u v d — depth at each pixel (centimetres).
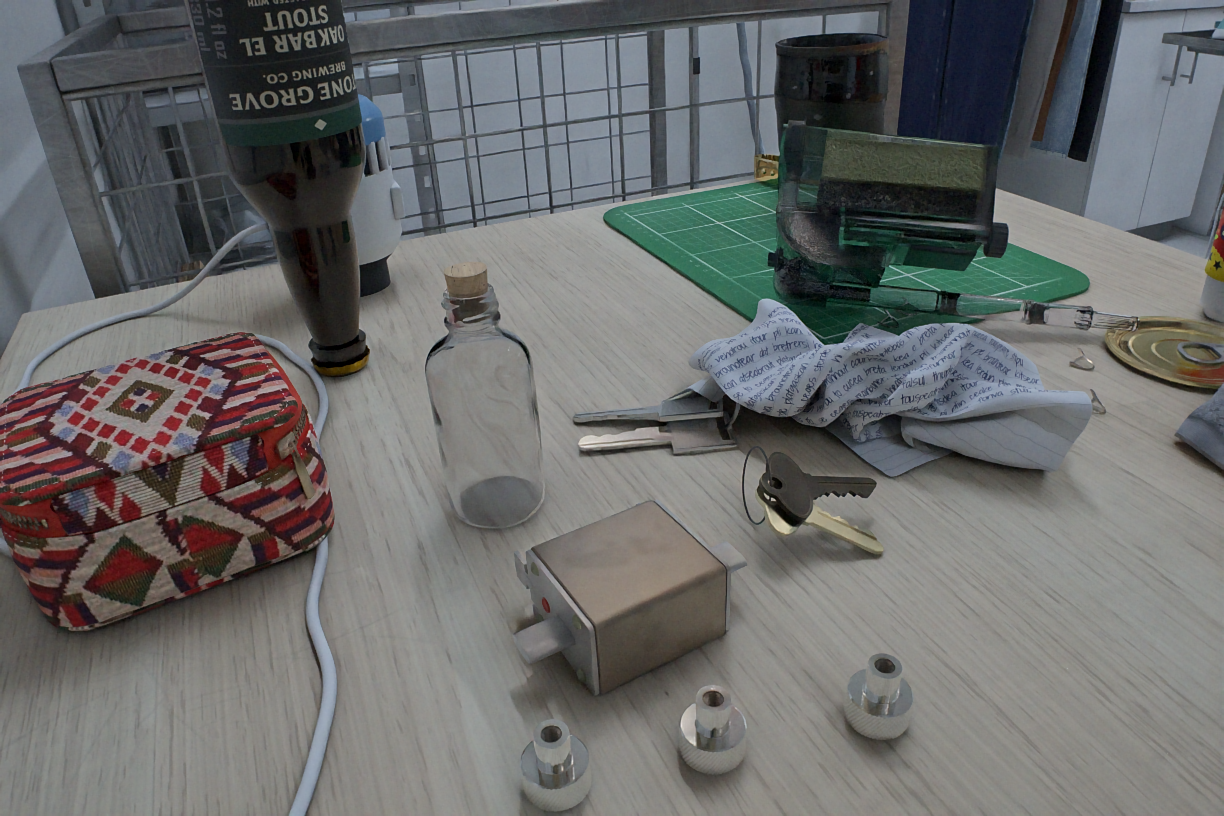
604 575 26.3
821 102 59.0
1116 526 31.5
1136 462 35.0
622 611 24.9
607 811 22.5
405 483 36.3
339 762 24.1
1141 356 42.8
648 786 23.1
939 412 35.8
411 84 122.9
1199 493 32.9
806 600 29.1
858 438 36.4
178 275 66.6
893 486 34.5
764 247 58.6
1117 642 26.5
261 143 37.0
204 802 23.1
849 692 24.2
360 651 27.9
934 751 23.5
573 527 33.2
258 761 24.2
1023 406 33.2
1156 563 29.6
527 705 25.7
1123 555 30.1
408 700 26.1
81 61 56.8
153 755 24.5
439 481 36.3
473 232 65.3
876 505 33.4
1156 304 48.5
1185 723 23.7
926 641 27.1
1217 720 23.7
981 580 29.4
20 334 52.8
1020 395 33.4
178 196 201.9
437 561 31.8
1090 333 45.6
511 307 52.2
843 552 31.1
